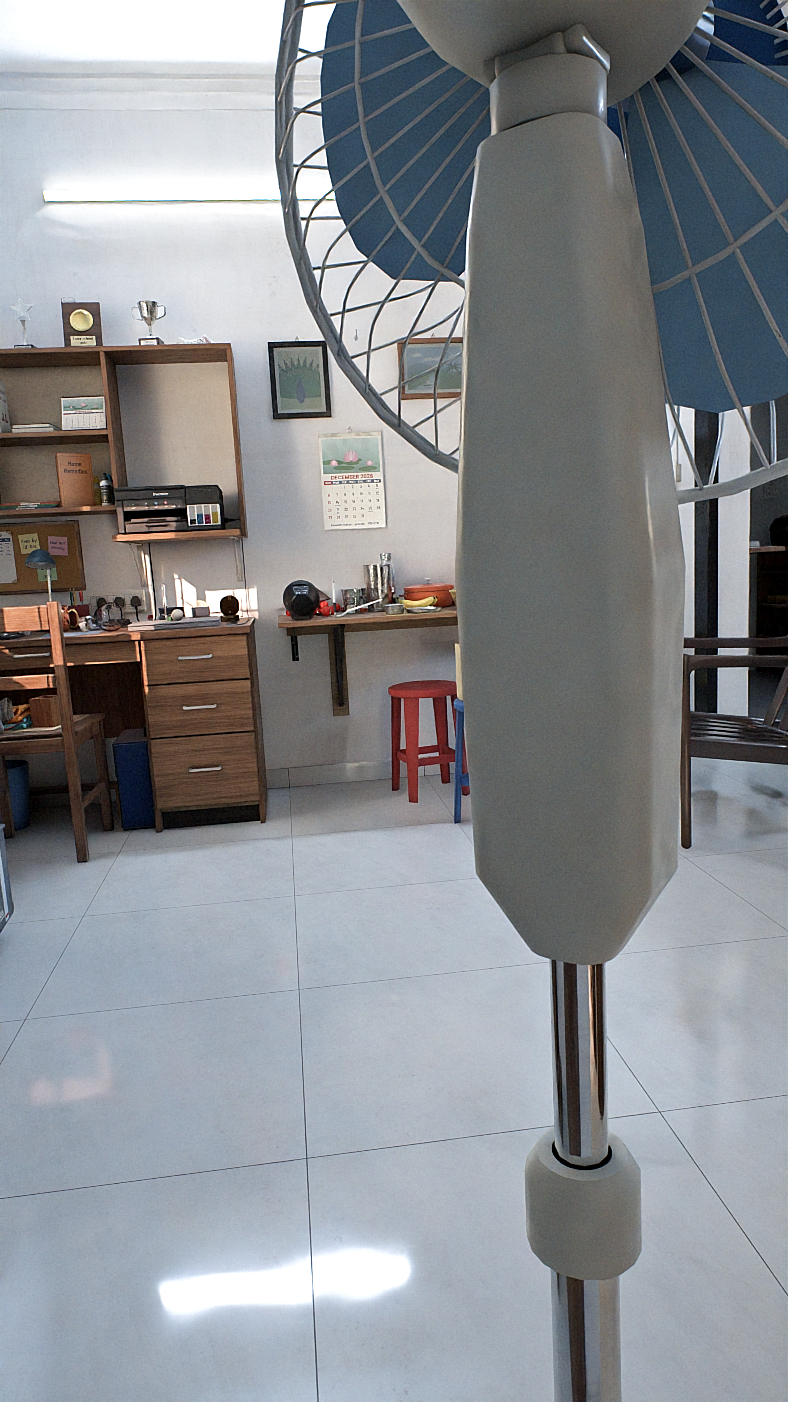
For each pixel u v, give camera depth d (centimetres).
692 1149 143.7
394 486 381.8
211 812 342.1
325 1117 157.3
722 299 41.1
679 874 264.4
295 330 366.9
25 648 318.5
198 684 328.2
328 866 288.4
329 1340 112.0
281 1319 115.6
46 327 355.0
